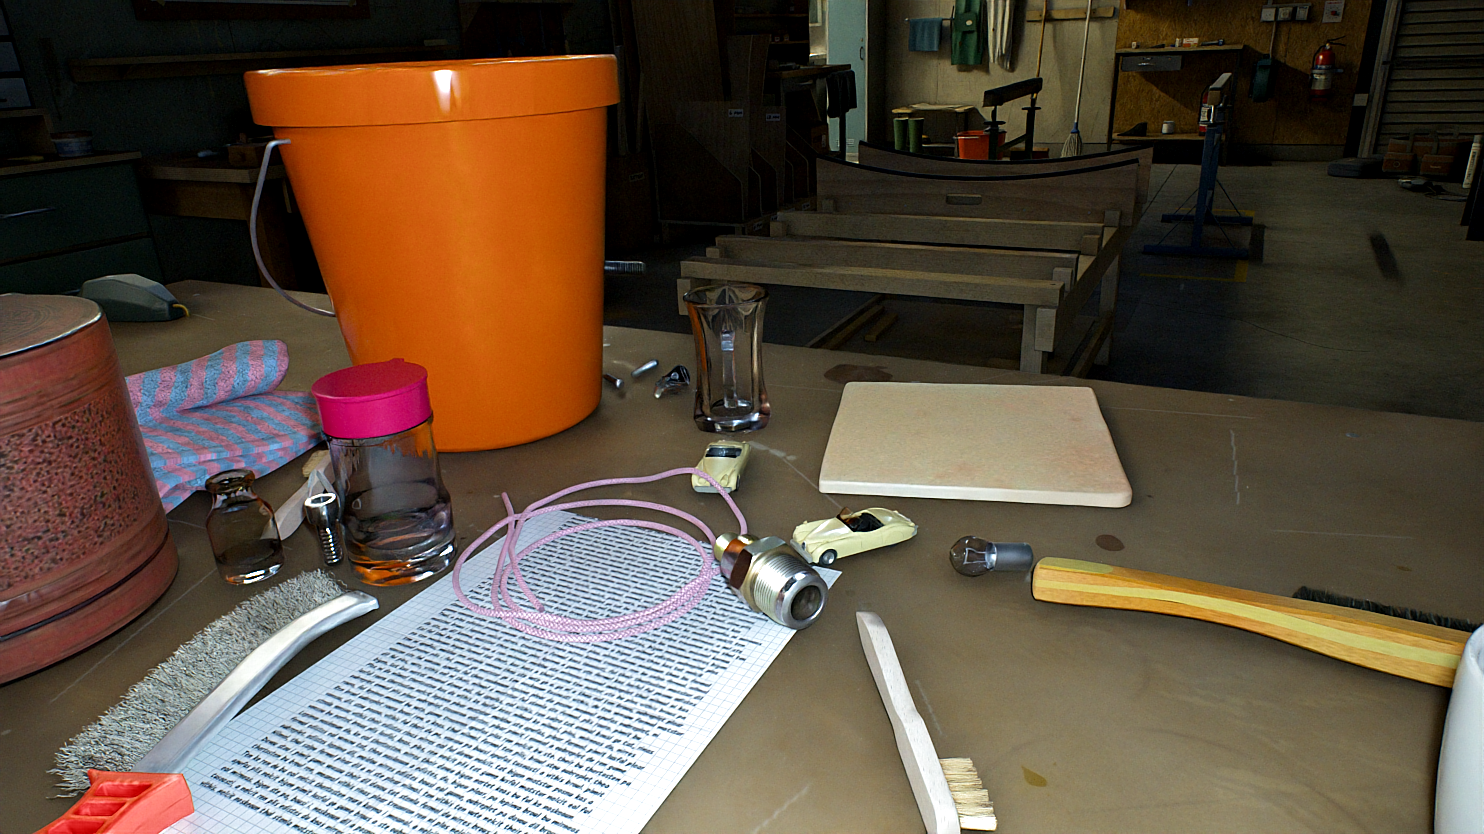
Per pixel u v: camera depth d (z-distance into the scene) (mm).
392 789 401
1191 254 4712
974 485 622
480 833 376
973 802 367
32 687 479
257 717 448
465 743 425
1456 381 2981
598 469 694
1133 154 2954
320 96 602
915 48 8386
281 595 515
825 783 395
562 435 757
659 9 5468
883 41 8528
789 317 3970
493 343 692
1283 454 669
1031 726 421
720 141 5345
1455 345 3294
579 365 751
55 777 418
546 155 660
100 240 2710
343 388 522
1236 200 6016
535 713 442
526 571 562
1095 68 7882
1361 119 7192
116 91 3074
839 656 474
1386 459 655
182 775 385
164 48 3189
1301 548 551
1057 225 2423
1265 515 589
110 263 2724
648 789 394
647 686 457
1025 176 2771
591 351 764
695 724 430
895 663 444
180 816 388
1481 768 282
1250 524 580
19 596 474
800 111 7412
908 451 677
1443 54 6815
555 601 530
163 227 3264
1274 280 4190
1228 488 625
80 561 496
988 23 8066
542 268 689
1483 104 6815
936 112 8588
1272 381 3048
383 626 514
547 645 492
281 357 790
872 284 2117
